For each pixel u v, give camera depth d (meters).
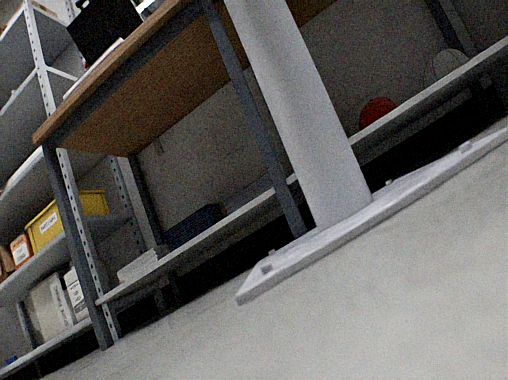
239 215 0.974
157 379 0.267
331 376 0.118
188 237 1.175
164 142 1.777
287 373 0.143
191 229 1.175
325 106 0.599
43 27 1.781
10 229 2.006
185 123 1.735
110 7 1.481
